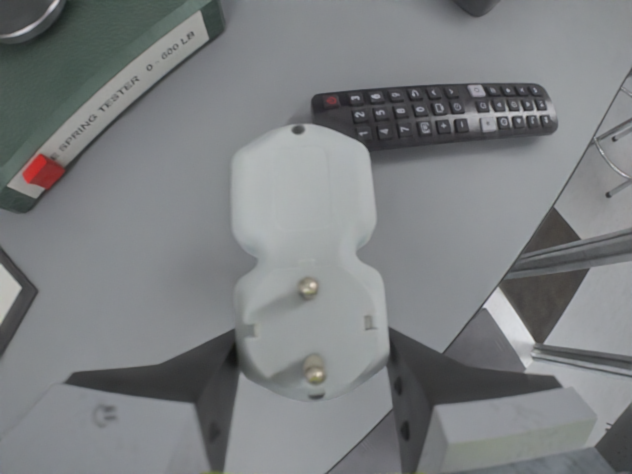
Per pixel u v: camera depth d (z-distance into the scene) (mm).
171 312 204
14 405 184
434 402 76
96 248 208
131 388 77
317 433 195
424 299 213
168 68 223
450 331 210
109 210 213
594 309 1133
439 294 214
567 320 1121
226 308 206
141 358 197
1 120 174
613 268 1169
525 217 227
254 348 92
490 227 224
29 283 198
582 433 62
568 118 246
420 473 75
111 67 186
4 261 199
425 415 76
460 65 247
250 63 237
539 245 1154
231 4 247
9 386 186
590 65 260
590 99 252
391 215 222
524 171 233
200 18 208
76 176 216
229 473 187
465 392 78
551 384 77
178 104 229
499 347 835
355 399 200
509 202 228
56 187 214
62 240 207
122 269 207
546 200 230
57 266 204
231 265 211
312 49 242
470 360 826
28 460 51
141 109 227
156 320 202
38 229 207
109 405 68
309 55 241
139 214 213
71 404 66
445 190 227
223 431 94
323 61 240
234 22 244
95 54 185
